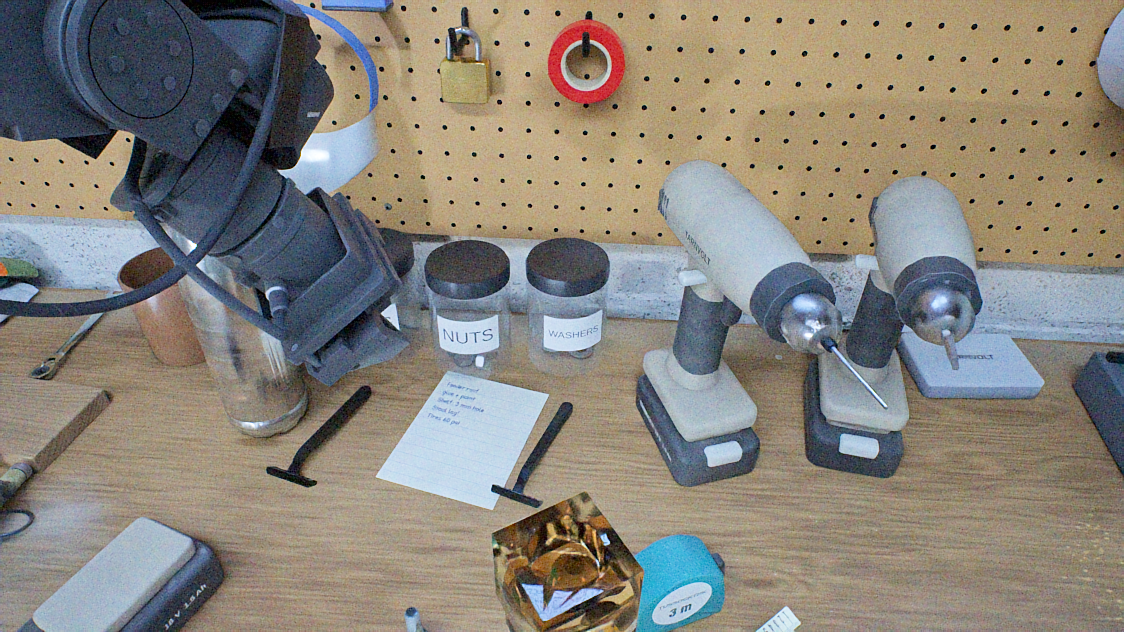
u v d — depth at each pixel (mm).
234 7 352
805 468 621
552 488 601
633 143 653
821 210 680
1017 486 608
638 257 754
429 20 601
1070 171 640
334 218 411
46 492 591
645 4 581
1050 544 563
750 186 670
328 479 605
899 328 578
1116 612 518
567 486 602
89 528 564
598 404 680
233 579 531
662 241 712
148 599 476
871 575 540
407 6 595
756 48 596
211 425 653
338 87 641
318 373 406
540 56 612
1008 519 581
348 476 608
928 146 636
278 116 358
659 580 471
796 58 598
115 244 791
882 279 551
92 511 577
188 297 544
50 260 811
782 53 597
